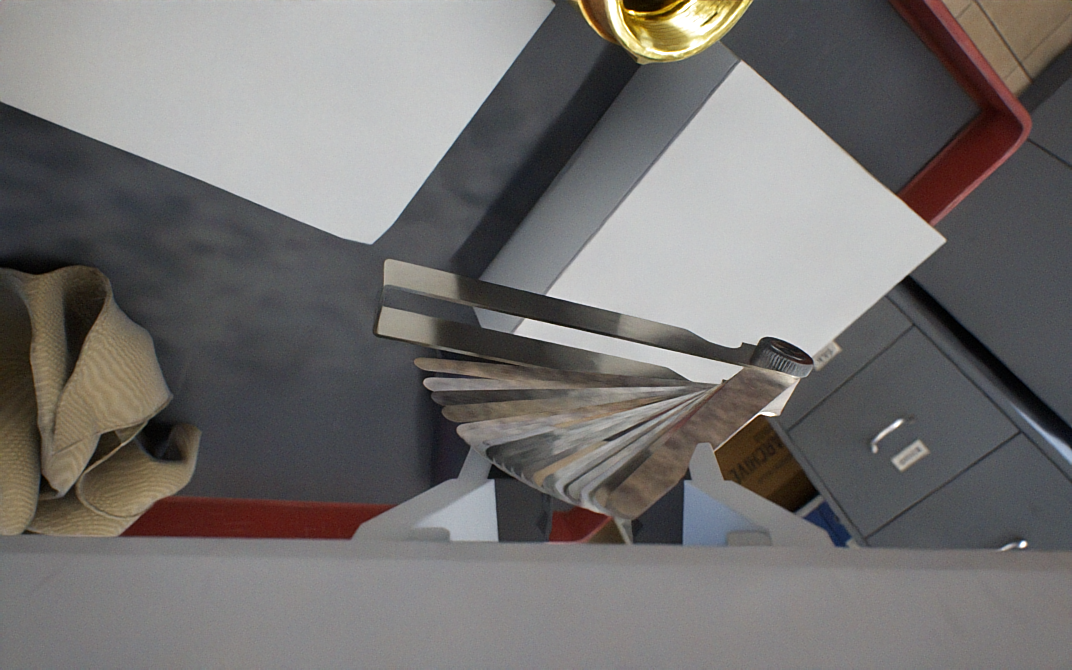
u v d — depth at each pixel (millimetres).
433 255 359
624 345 391
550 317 151
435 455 470
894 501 1577
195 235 303
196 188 288
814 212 363
